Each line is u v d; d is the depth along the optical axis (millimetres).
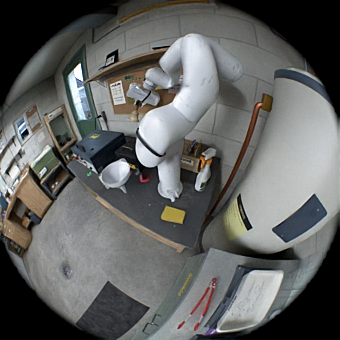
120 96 716
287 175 172
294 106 101
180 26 211
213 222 794
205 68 126
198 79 149
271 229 231
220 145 667
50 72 512
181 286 418
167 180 462
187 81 167
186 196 536
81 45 321
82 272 722
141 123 235
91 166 637
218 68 151
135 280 786
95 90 764
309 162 97
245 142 353
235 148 624
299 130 110
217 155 728
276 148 208
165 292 694
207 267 278
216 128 606
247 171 413
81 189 1658
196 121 251
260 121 428
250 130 312
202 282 240
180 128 228
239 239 405
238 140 579
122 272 839
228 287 203
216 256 302
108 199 537
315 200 78
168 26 224
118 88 666
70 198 1514
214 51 109
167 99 605
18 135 549
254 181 327
